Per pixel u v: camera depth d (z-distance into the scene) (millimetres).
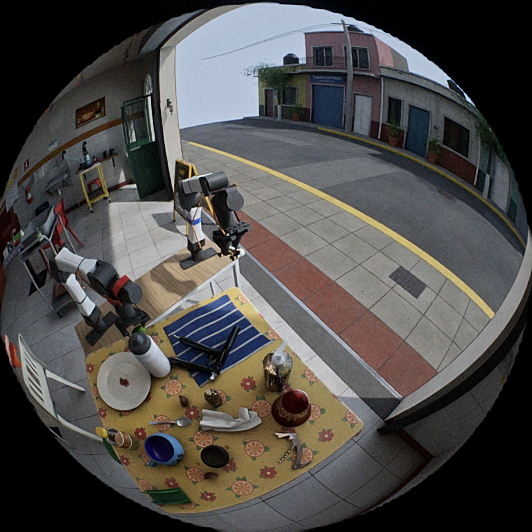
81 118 2487
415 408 787
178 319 792
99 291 547
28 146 1615
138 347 508
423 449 725
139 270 2102
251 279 1997
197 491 343
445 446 536
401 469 703
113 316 893
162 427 497
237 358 684
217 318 800
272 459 443
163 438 463
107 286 572
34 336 1351
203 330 761
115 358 638
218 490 356
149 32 867
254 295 1863
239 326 775
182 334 747
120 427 465
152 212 3004
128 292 555
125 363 639
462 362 601
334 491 710
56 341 1390
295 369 654
